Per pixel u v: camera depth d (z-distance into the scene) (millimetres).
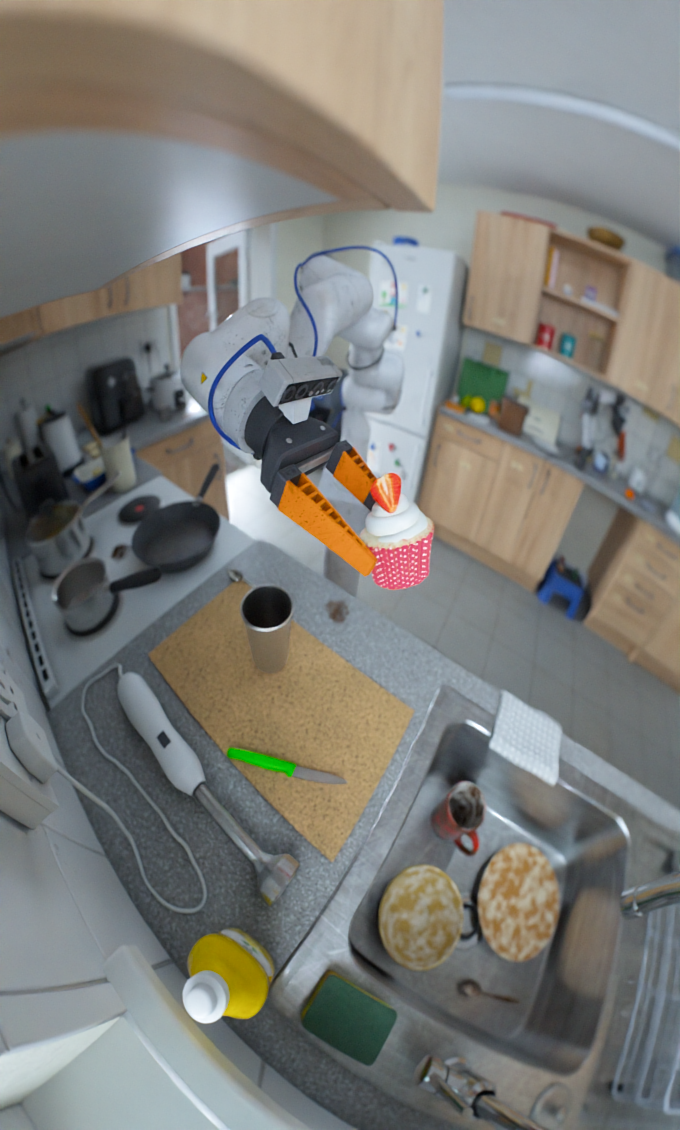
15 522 836
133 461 1060
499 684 1538
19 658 420
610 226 918
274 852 342
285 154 60
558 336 1539
